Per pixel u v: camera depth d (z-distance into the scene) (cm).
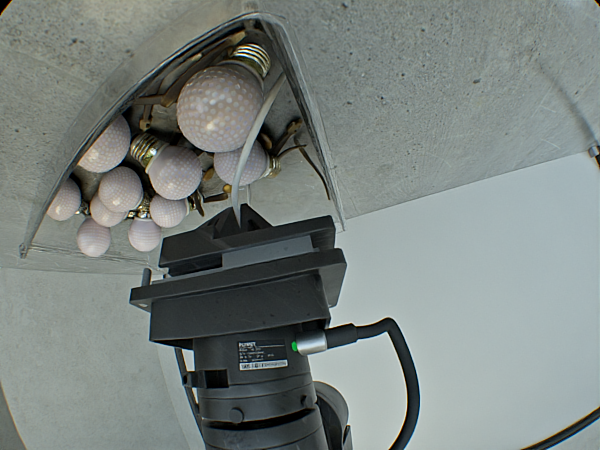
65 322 61.2
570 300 25.7
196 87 7.1
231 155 15.7
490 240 40.0
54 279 61.3
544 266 31.7
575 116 12.6
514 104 14.9
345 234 56.8
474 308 40.0
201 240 9.2
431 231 47.2
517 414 26.7
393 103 17.0
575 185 26.5
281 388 6.7
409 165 30.9
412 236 49.2
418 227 48.8
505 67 10.1
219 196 26.7
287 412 6.2
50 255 29.2
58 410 35.8
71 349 59.1
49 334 50.0
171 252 8.9
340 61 12.1
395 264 50.4
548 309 29.4
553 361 25.1
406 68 12.7
